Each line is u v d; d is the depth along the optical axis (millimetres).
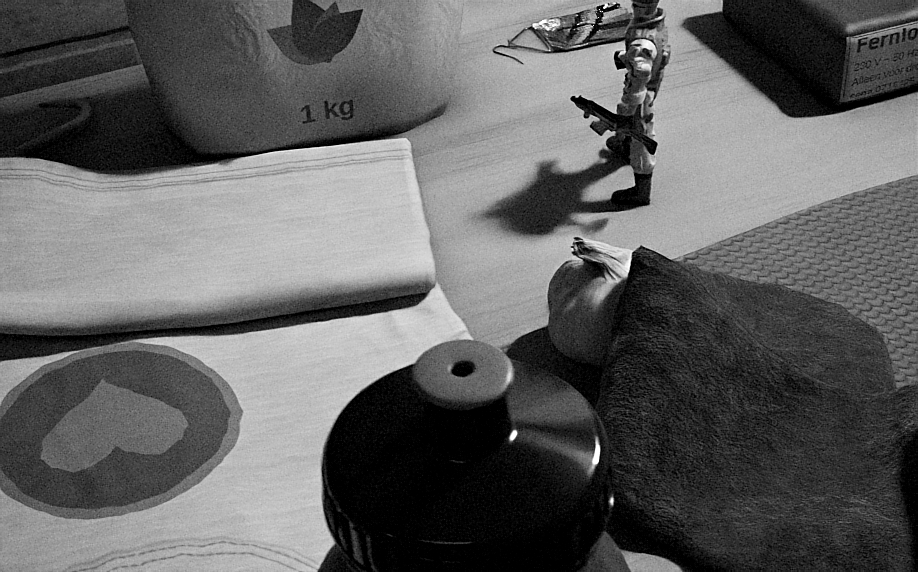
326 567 322
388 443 291
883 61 720
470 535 274
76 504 521
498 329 604
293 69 684
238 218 664
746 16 777
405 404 299
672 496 509
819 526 495
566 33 796
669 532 504
